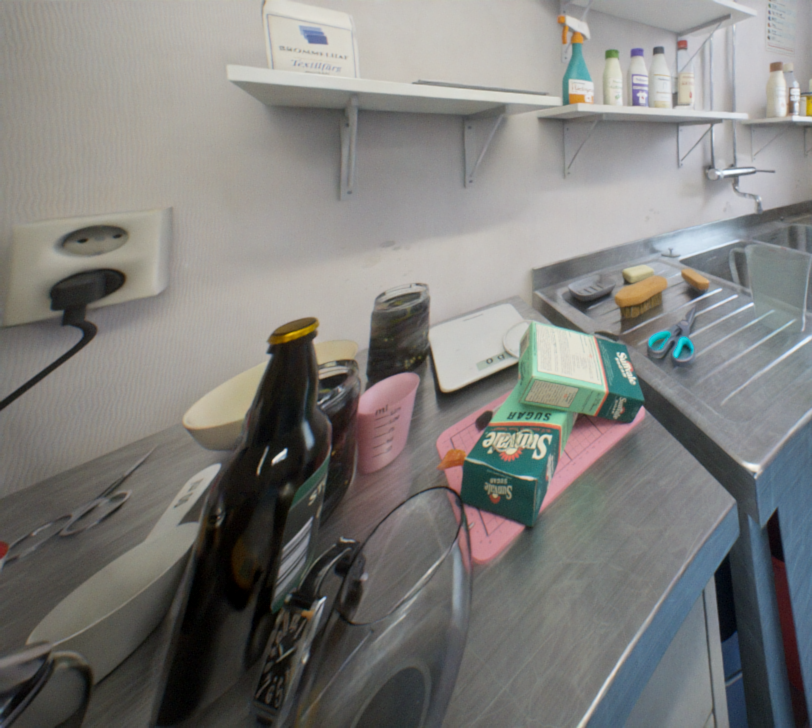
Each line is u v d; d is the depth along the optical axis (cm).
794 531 50.3
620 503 42.0
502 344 67.2
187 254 61.4
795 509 50.9
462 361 63.2
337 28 61.2
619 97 95.3
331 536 42.4
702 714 43.6
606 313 81.9
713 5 108.0
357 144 72.2
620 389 50.0
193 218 61.6
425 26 79.8
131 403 59.9
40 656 31.0
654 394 57.9
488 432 45.3
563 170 101.0
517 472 40.7
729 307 84.9
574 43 89.0
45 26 56.3
